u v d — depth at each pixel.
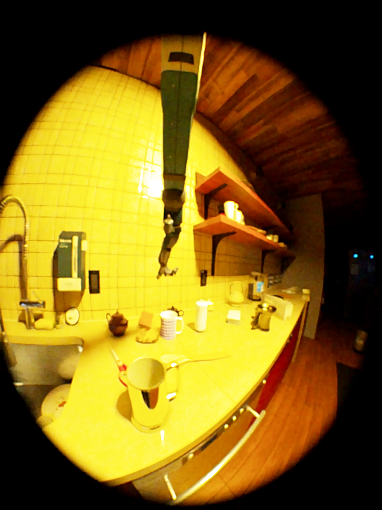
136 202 0.676
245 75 0.461
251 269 1.415
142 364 0.248
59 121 0.332
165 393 0.203
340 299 2.190
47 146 0.331
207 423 0.195
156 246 0.768
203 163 0.930
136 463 0.107
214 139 0.993
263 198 1.590
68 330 0.429
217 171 0.656
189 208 0.881
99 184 0.547
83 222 0.523
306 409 0.587
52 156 0.363
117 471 0.085
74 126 0.395
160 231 0.774
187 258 0.897
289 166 1.247
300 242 1.908
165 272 0.432
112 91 0.460
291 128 0.738
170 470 0.144
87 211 0.529
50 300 0.437
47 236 0.415
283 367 0.763
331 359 0.979
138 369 0.242
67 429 0.110
